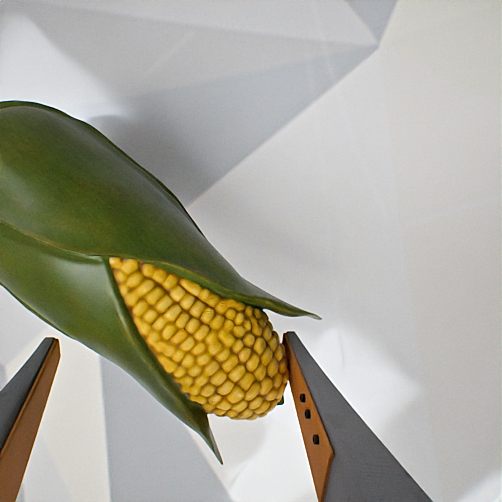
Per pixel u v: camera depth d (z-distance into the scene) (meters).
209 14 0.235
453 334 0.290
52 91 0.236
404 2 0.243
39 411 0.145
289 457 0.299
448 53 0.251
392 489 0.113
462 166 0.266
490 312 0.289
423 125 0.258
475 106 0.259
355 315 0.281
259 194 0.258
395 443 0.304
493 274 0.284
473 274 0.282
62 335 0.265
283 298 0.274
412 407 0.299
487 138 0.264
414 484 0.116
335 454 0.124
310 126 0.252
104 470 0.287
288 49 0.242
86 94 0.237
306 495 0.306
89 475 0.287
